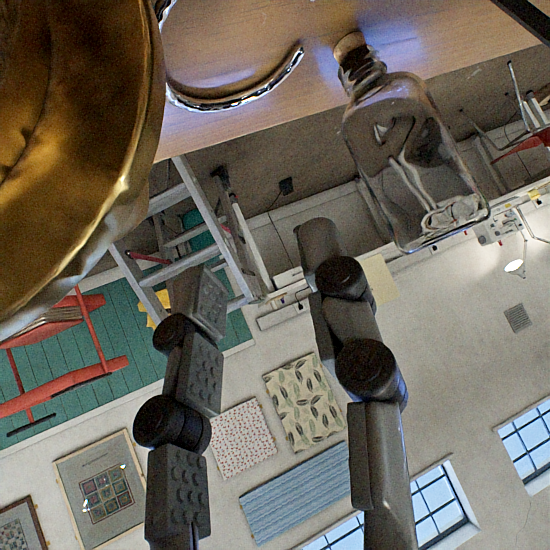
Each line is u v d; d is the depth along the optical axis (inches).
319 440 102.47
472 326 118.19
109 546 90.87
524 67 88.56
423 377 112.25
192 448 3.55
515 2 3.14
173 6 3.97
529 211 128.52
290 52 5.77
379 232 114.97
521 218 125.20
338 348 3.29
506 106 113.57
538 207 129.06
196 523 3.01
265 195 98.78
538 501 110.46
